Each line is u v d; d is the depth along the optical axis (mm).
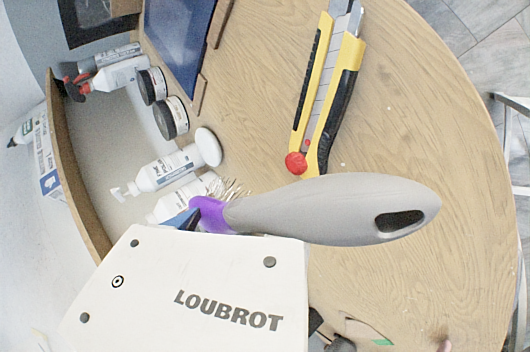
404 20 66
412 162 114
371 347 296
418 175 114
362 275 218
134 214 446
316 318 391
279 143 219
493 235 71
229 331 55
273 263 79
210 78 250
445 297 122
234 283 73
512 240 55
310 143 168
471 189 81
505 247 61
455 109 72
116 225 415
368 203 54
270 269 78
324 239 74
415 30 66
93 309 55
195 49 222
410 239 141
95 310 55
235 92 228
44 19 171
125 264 81
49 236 309
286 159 184
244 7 141
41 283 266
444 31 362
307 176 187
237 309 62
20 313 180
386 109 112
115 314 56
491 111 363
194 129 389
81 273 328
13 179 289
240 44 176
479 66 322
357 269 221
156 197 486
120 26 308
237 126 264
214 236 99
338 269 254
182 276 77
